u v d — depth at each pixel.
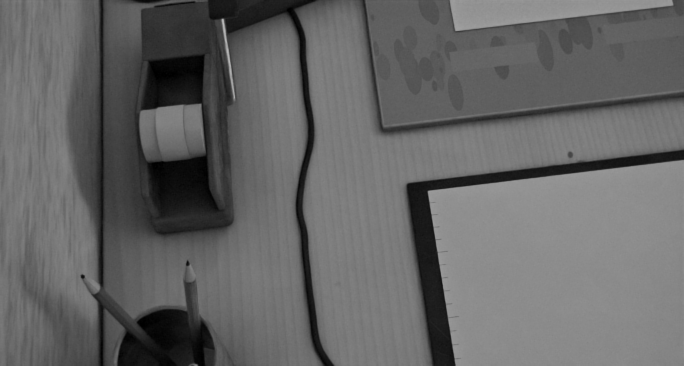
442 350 0.674
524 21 0.784
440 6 0.794
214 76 0.733
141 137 0.668
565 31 0.780
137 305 0.702
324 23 0.802
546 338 0.676
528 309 0.685
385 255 0.712
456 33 0.783
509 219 0.715
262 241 0.720
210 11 0.700
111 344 0.690
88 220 0.709
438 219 0.717
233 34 0.800
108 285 0.709
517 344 0.674
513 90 0.758
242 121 0.765
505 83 0.761
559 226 0.711
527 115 0.759
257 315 0.696
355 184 0.738
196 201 0.712
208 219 0.709
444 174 0.739
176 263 0.715
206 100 0.689
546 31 0.781
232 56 0.791
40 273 0.588
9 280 0.534
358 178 0.740
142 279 0.711
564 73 0.763
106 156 0.755
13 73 0.582
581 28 0.781
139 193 0.741
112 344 0.690
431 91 0.760
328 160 0.747
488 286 0.693
